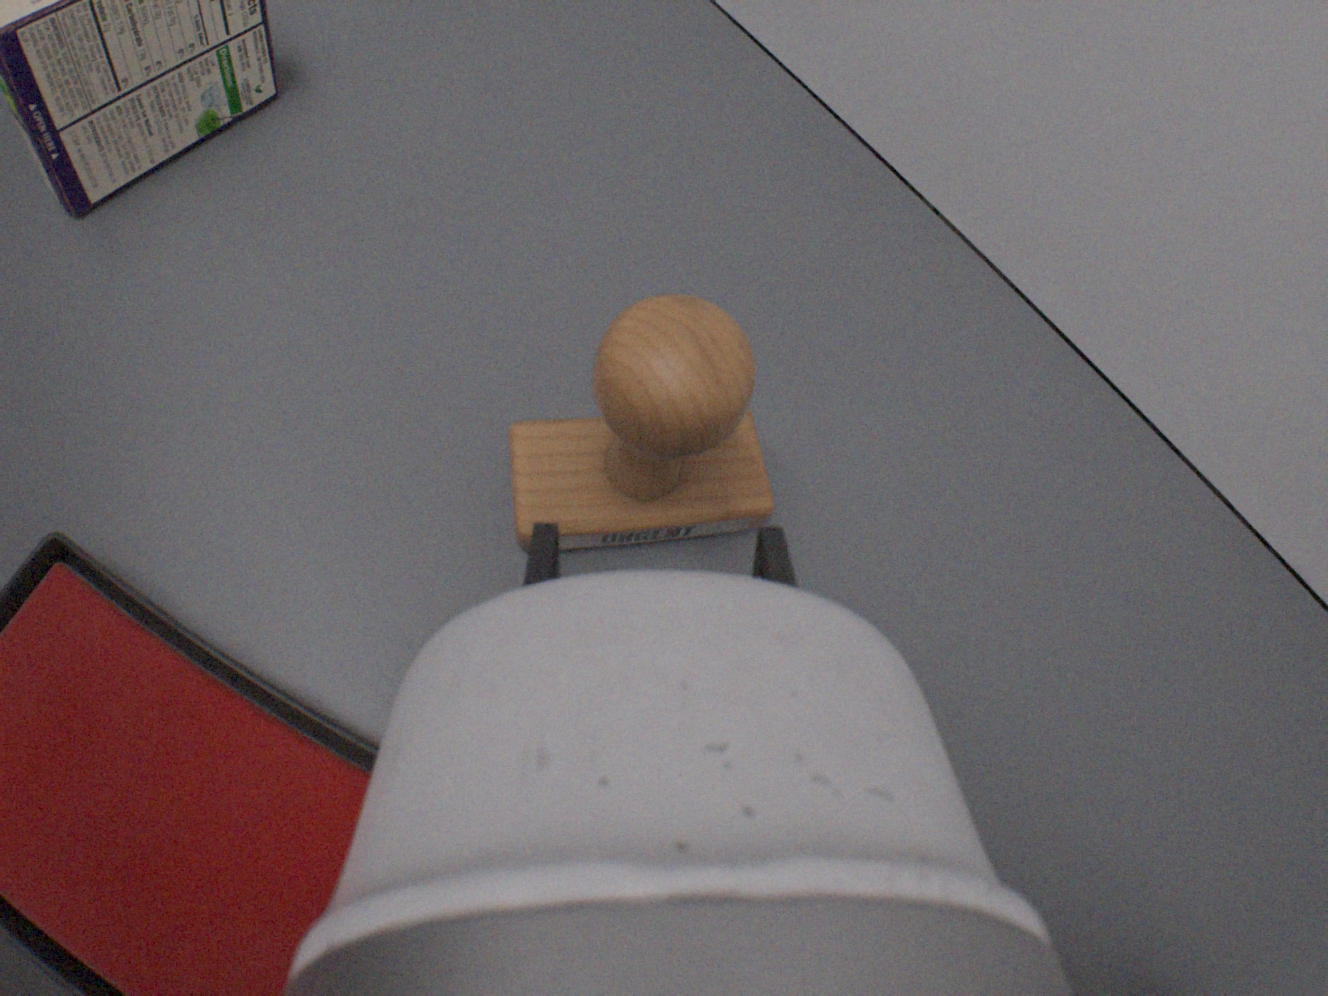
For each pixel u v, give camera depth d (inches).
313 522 6.68
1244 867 5.18
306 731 5.20
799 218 10.87
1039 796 5.77
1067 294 9.90
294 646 5.81
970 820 2.81
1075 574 7.57
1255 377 7.88
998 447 8.68
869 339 9.56
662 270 9.79
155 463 6.65
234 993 3.38
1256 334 7.78
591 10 13.54
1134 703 6.50
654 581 3.76
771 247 10.39
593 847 2.21
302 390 7.65
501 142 10.87
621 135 11.42
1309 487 7.47
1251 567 7.78
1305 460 7.48
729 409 5.55
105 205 8.67
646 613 3.48
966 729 6.24
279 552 6.39
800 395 8.81
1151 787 5.84
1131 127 8.56
